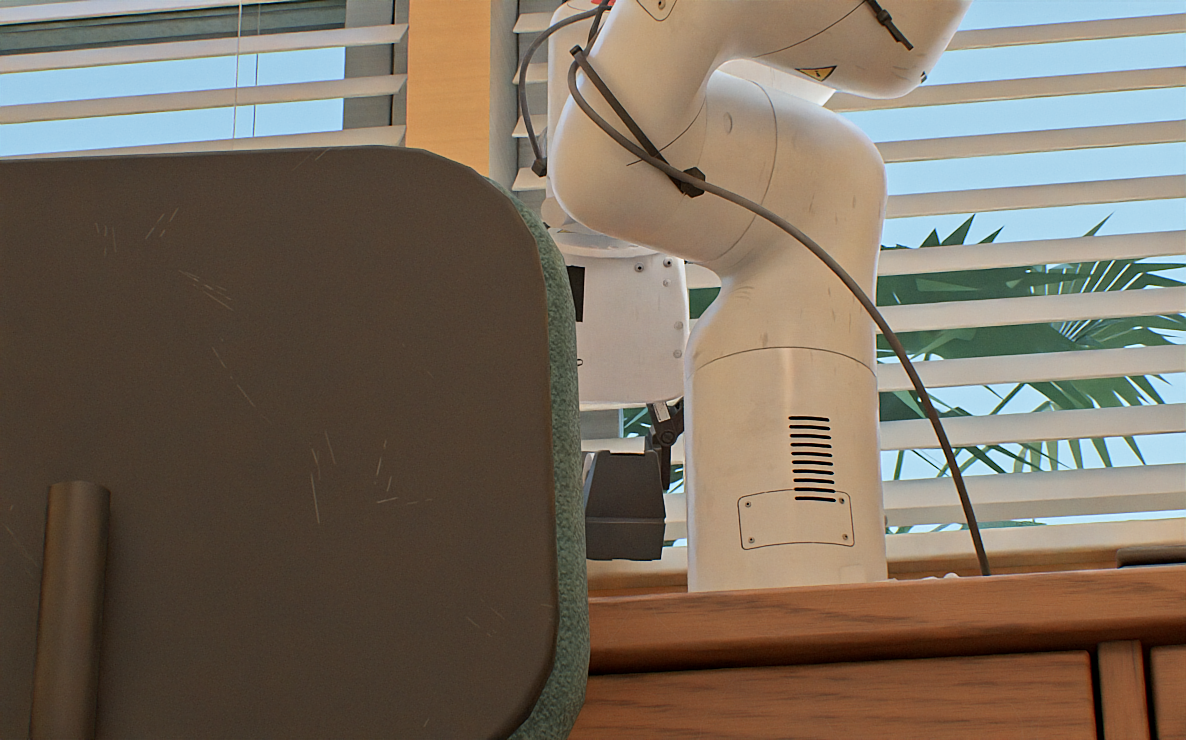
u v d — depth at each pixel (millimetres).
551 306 1135
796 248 1422
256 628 1070
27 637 1074
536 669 1055
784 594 1202
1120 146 2025
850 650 1200
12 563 1088
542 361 1109
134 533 1089
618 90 1394
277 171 1152
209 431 1105
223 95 2166
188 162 1157
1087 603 1182
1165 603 1177
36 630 1075
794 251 1421
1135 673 1182
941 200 2046
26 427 1111
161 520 1091
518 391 1103
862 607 1194
